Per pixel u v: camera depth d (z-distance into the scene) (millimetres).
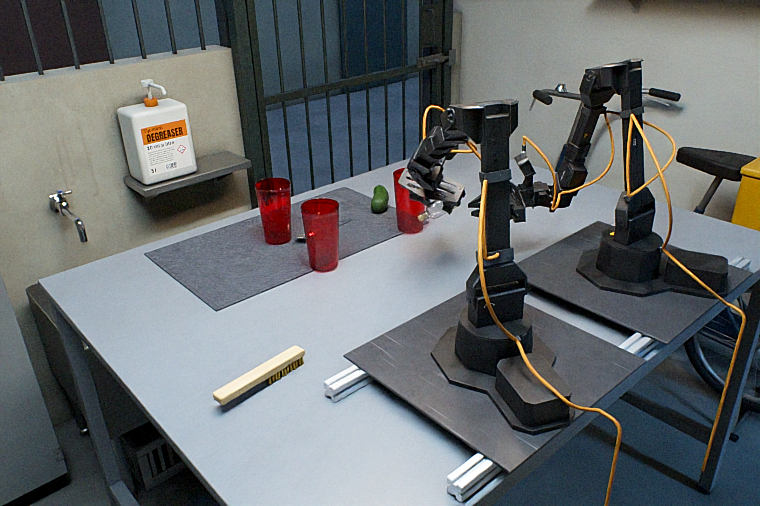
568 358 1142
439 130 1152
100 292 1460
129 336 1301
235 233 1710
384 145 5125
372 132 5445
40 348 2198
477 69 3070
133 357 1237
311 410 1091
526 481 2048
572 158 1415
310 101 6428
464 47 3086
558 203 1447
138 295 1444
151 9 5120
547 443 966
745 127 2263
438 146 1184
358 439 1028
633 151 1297
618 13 2471
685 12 2289
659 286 1336
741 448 2151
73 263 2178
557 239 1641
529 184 1480
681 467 2084
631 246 1340
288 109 6176
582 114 1363
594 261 1438
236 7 2210
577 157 1415
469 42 3053
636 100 1276
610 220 1734
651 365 1241
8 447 1860
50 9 4612
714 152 2106
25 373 1822
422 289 1437
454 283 1457
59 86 1969
